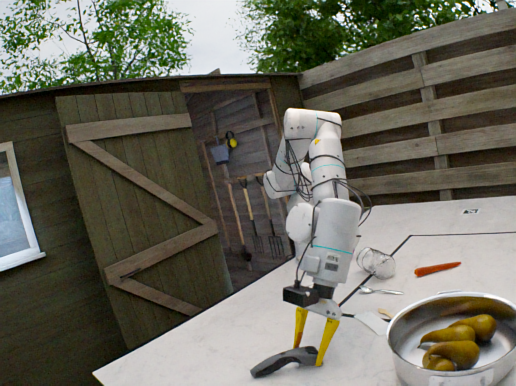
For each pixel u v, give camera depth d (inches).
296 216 34.67
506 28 69.15
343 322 36.78
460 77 83.13
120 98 72.01
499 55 73.22
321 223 31.58
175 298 77.42
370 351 30.10
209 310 48.59
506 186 84.98
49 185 65.65
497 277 35.06
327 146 40.23
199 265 86.05
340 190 37.85
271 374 30.54
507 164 79.79
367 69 107.29
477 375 18.77
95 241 63.85
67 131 60.34
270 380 29.63
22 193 61.13
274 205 147.12
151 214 75.96
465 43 82.57
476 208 62.55
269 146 140.04
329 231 30.74
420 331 29.59
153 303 73.09
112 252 66.66
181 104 87.27
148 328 70.94
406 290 39.80
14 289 58.80
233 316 45.01
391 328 27.16
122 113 72.17
